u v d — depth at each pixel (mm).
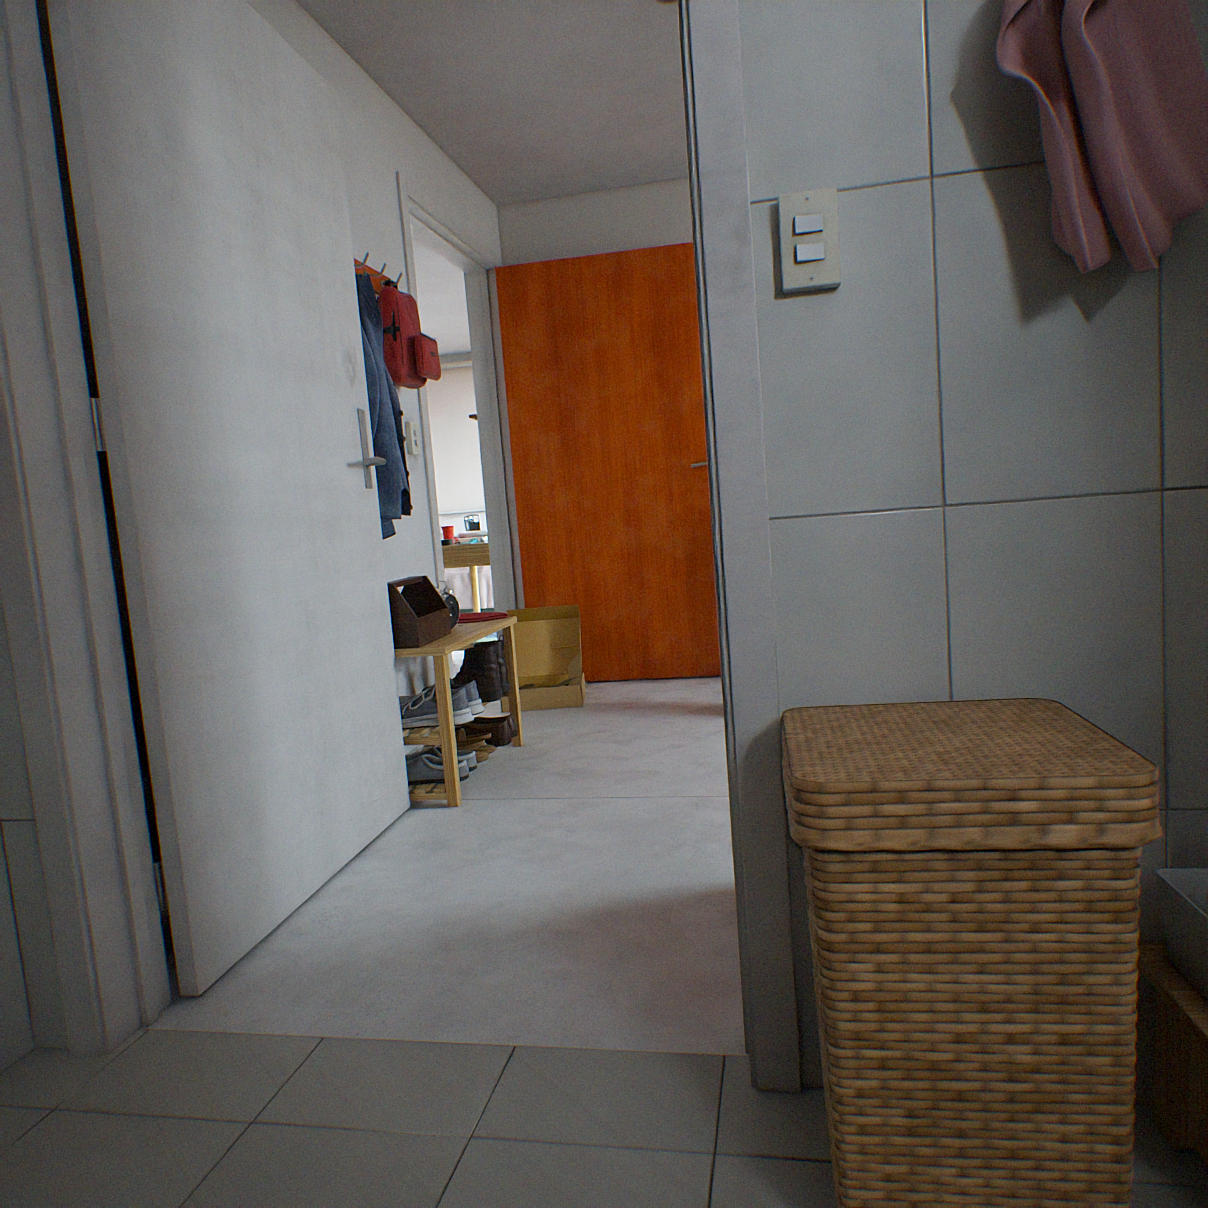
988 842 843
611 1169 1152
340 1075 1397
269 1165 1209
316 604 2191
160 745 1611
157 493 1627
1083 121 964
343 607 2333
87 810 1488
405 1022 1532
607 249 4373
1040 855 853
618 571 4387
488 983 1640
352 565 2400
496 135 3629
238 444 1896
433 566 3396
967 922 875
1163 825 1145
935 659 1175
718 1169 1137
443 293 6036
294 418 2138
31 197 1434
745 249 1148
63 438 1475
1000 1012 884
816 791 870
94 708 1515
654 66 3164
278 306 2095
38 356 1441
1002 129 1086
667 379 4241
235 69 1972
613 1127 1230
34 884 1501
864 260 1134
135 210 1614
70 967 1490
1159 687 1127
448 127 3521
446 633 2898
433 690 2756
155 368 1643
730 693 1229
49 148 1487
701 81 1134
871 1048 911
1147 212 975
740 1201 1083
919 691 1184
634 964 1667
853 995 905
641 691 4167
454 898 2024
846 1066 916
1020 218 1094
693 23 1128
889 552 1170
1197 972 1016
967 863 866
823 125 1125
